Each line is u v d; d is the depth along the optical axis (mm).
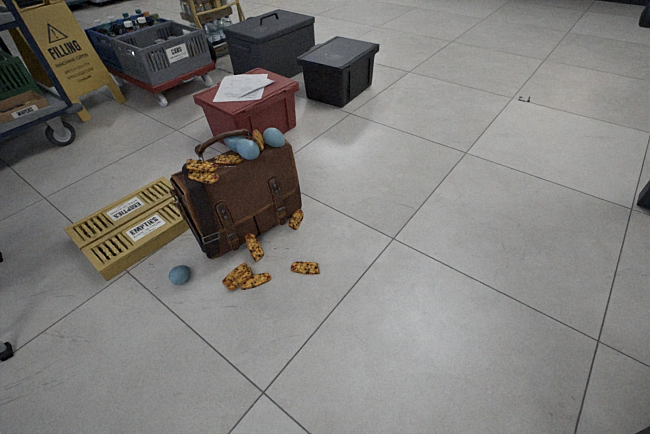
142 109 2060
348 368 963
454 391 913
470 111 1930
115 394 933
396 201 1433
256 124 1644
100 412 903
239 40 2094
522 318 1052
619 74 2200
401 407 890
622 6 3181
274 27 2107
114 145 1794
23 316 1108
